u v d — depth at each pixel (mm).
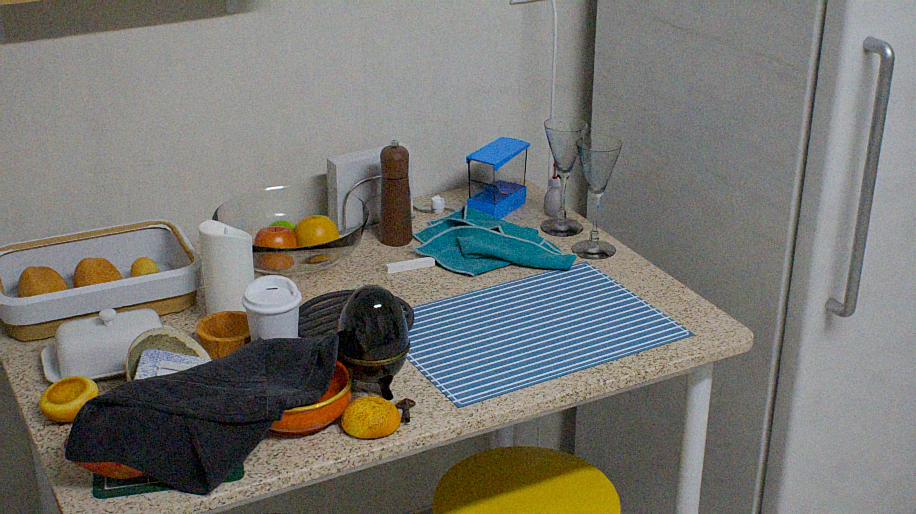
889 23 1793
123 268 2073
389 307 1688
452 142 2356
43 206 2039
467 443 2666
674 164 2186
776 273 2005
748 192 2025
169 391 1573
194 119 2102
